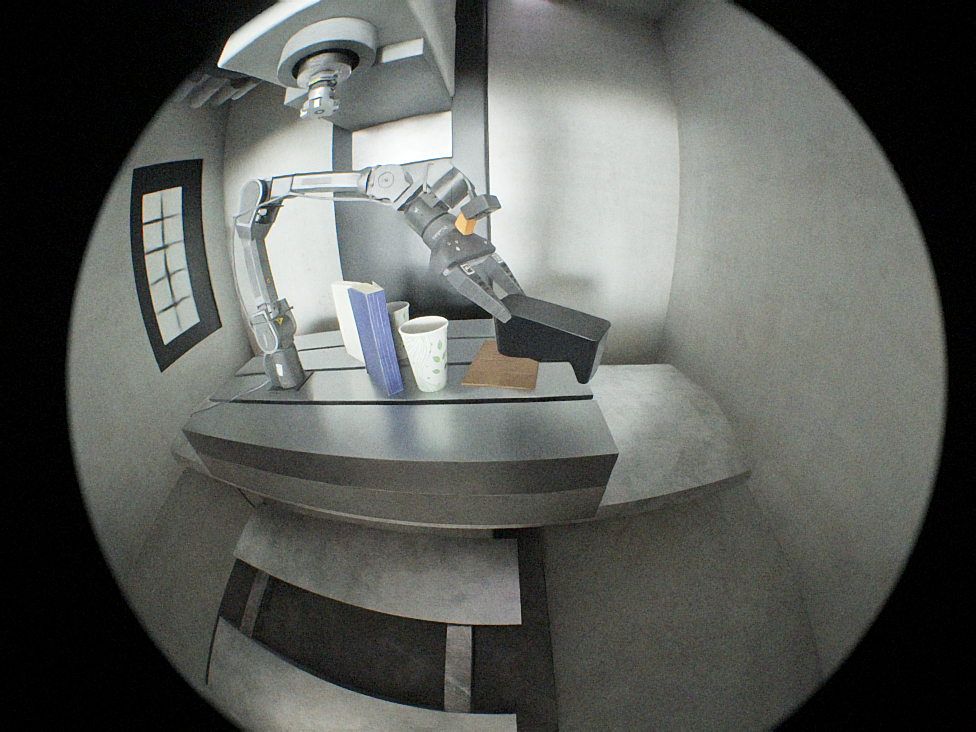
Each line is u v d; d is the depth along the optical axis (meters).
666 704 0.185
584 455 0.336
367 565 0.401
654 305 1.039
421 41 0.229
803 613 0.176
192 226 0.490
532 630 0.361
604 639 0.377
